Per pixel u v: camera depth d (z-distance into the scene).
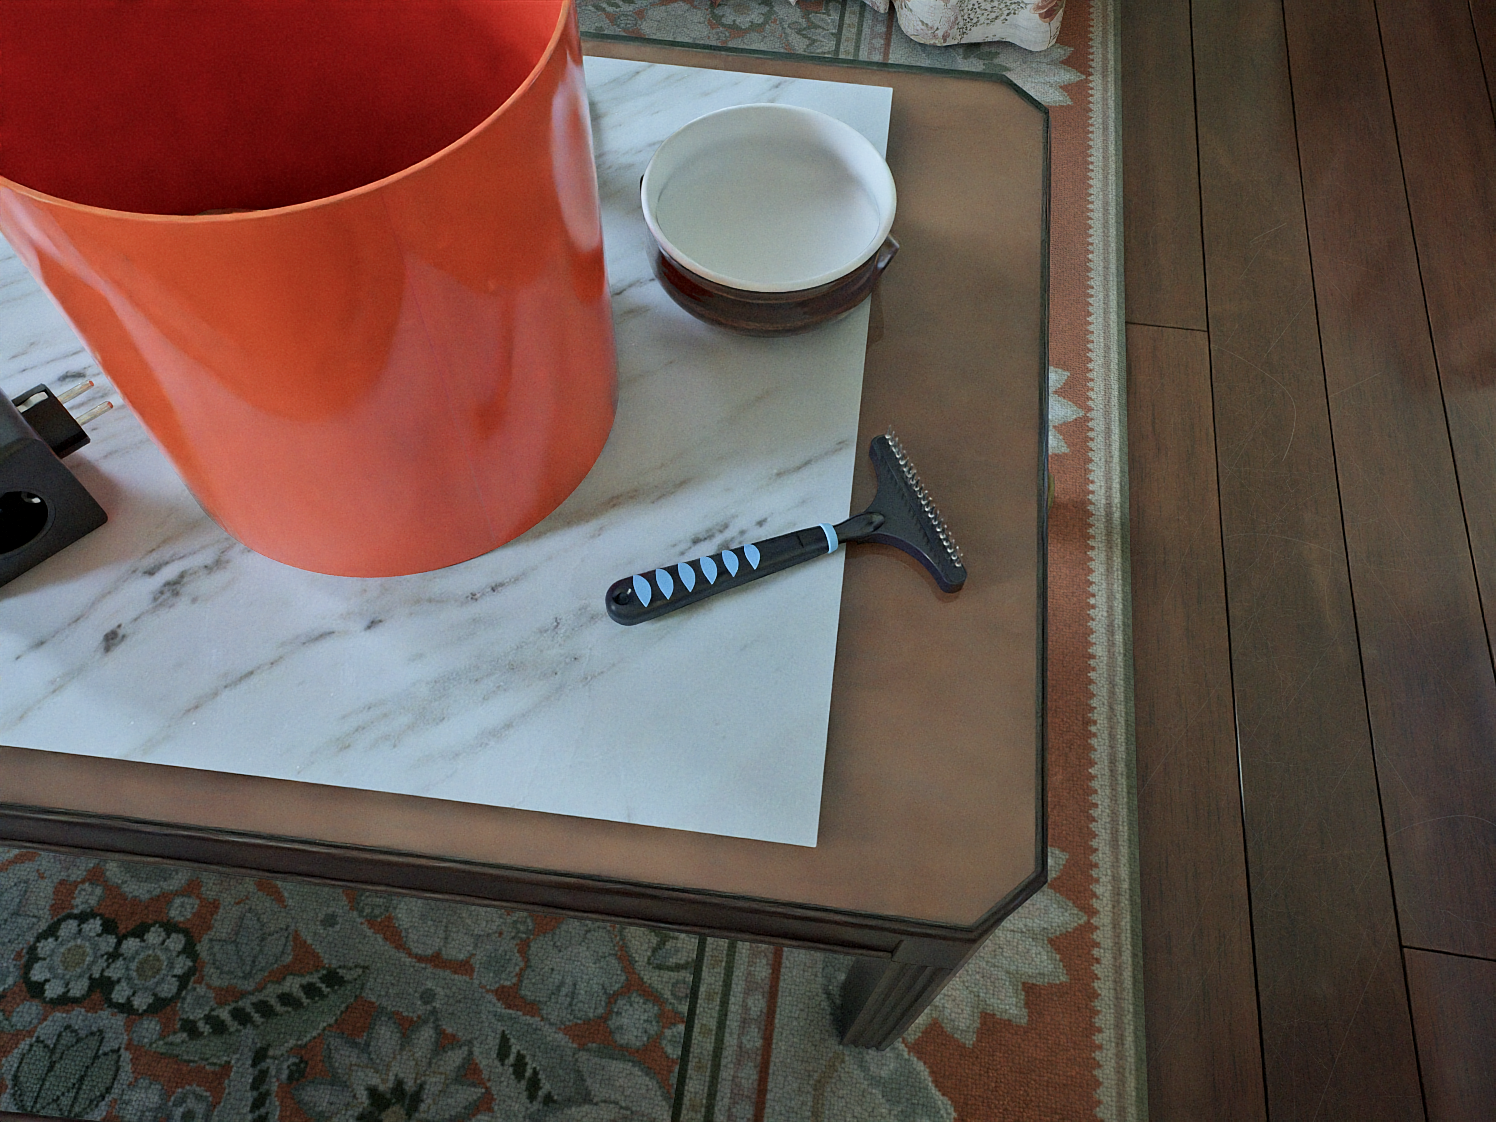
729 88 0.827
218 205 0.679
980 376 0.718
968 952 0.618
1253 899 1.007
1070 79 1.498
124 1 0.573
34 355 0.701
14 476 0.584
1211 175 1.427
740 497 0.664
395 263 0.454
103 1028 0.936
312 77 0.654
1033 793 0.591
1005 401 0.709
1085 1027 0.949
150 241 0.422
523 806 0.575
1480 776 1.065
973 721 0.609
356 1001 0.948
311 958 0.963
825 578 0.640
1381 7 1.581
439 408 0.531
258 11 0.615
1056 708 1.082
